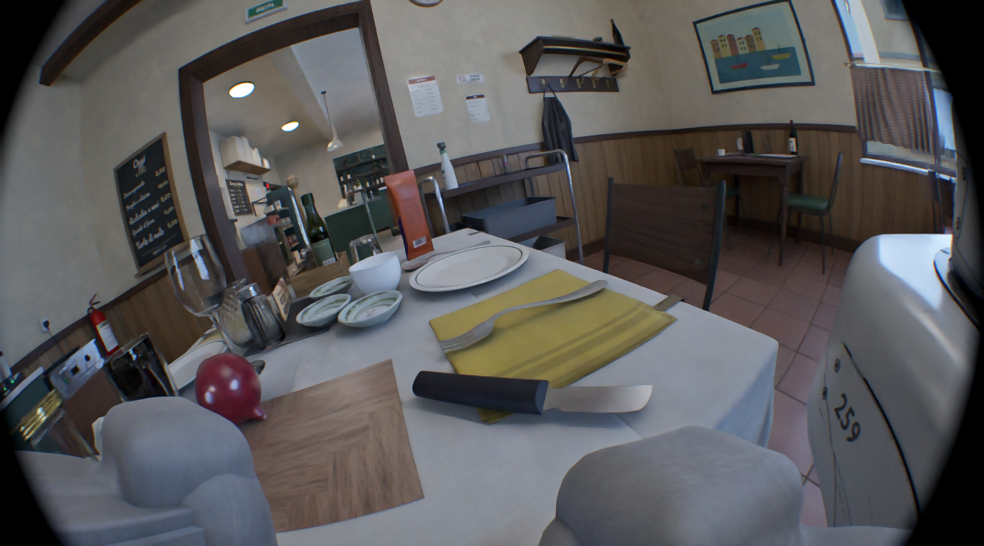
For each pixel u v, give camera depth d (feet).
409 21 5.156
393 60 5.342
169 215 4.184
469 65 5.946
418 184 6.015
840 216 3.964
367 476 0.520
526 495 0.432
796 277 4.138
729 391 0.479
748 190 6.764
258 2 3.631
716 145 7.275
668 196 1.861
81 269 2.594
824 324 2.752
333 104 15.863
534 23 6.125
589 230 8.251
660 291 5.528
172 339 4.729
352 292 1.815
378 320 1.199
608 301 0.982
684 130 8.150
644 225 2.128
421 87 5.736
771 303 3.845
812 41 2.665
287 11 4.036
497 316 0.953
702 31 5.588
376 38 5.014
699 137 7.776
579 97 7.125
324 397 0.816
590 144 7.599
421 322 1.193
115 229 3.483
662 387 0.572
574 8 6.334
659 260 2.024
